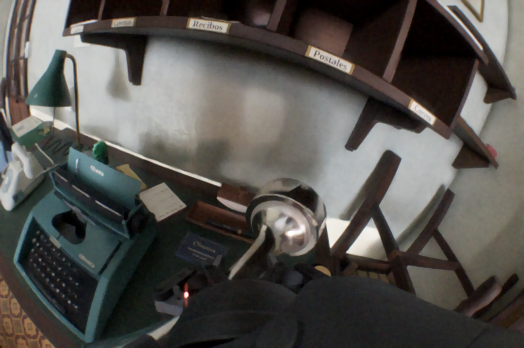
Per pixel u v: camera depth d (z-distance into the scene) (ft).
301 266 0.501
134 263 0.945
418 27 0.575
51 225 0.641
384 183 1.509
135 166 1.812
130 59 1.252
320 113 1.580
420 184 1.806
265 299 0.207
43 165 1.151
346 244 1.748
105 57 1.388
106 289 0.629
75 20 0.512
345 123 1.594
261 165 1.930
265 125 1.702
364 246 2.459
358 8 0.756
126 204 0.994
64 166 0.916
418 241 1.809
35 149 1.210
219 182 2.109
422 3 0.369
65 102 0.869
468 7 0.568
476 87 1.049
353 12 0.845
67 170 0.947
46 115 1.855
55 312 0.372
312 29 1.136
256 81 1.498
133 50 1.228
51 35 1.033
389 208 2.041
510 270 0.471
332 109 1.546
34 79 1.417
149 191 1.582
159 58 1.424
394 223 2.167
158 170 1.899
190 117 1.731
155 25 0.551
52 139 1.504
